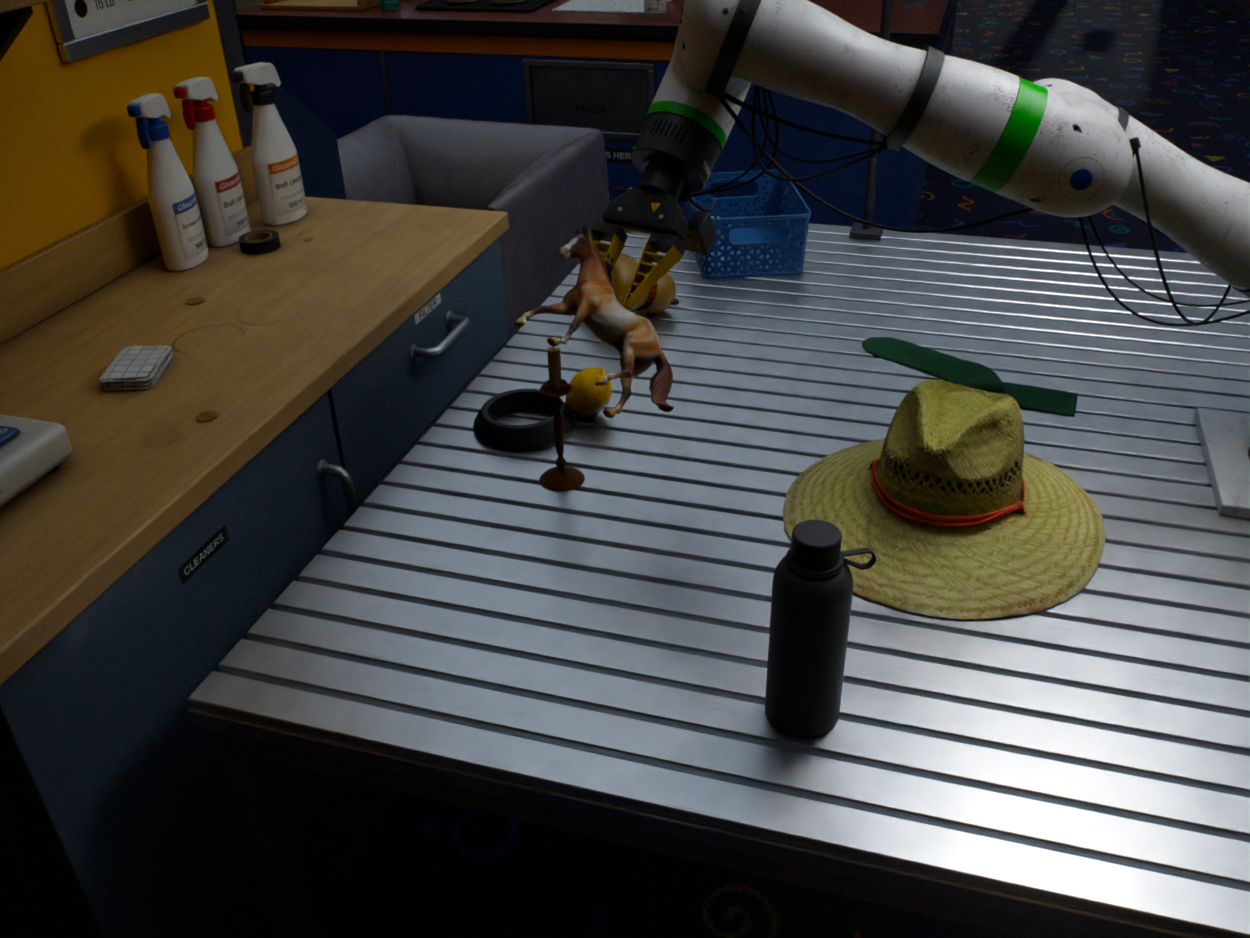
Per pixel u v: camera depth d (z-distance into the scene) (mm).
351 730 1076
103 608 1112
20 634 992
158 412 1339
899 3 3557
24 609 1020
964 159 1235
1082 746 1031
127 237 1722
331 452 1498
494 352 1995
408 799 1974
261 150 1834
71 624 1072
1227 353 1705
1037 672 1117
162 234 1700
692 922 1745
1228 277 1442
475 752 1047
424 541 1348
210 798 1335
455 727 1075
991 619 1189
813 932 1723
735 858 1002
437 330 1759
